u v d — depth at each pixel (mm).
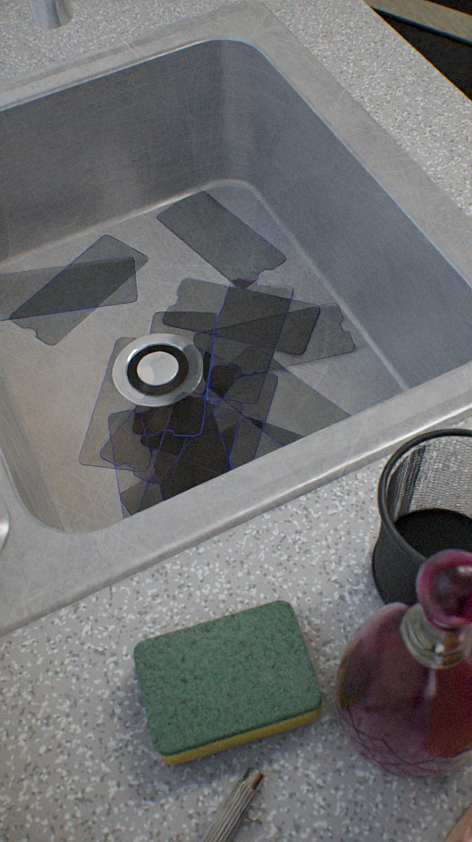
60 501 768
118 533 555
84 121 860
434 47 2001
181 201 974
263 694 463
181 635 485
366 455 574
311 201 859
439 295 702
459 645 377
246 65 868
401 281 751
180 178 963
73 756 483
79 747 485
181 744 452
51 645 519
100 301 897
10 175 867
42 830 462
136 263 925
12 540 557
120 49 850
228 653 477
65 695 502
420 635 378
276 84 834
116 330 875
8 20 897
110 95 853
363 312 843
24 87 827
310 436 587
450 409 590
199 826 459
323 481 567
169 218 960
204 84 890
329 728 482
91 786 473
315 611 521
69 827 462
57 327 882
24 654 517
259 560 541
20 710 499
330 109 779
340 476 570
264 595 528
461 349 701
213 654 477
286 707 459
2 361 862
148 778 474
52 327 882
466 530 541
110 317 885
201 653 478
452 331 704
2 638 524
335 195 806
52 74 835
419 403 596
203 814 462
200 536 550
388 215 730
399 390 812
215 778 471
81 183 911
